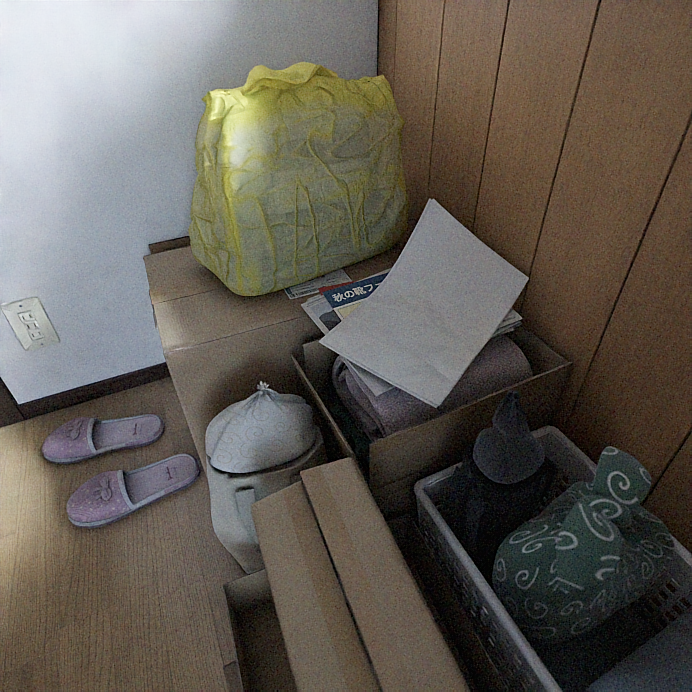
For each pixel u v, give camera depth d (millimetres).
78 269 973
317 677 417
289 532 519
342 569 462
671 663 493
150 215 972
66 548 862
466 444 707
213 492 672
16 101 780
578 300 685
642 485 518
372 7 924
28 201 867
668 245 543
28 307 967
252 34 865
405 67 905
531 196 710
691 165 497
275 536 519
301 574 484
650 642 524
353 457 606
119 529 888
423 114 895
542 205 695
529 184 706
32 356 1037
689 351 556
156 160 918
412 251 772
